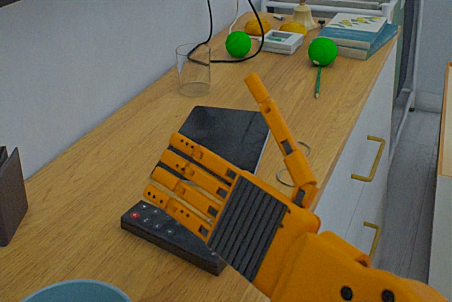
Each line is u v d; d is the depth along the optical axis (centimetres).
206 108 107.9
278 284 42.5
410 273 169.2
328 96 111.2
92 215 80.6
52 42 94.3
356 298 38.3
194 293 66.0
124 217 76.7
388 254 176.7
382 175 152.4
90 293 59.7
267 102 53.0
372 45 129.1
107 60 109.1
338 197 100.1
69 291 59.8
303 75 121.4
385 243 181.2
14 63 87.2
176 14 132.0
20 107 89.4
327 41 123.2
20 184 80.2
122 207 81.9
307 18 148.4
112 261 71.8
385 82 138.3
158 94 116.8
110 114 112.2
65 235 77.1
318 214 87.0
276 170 88.2
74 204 83.4
